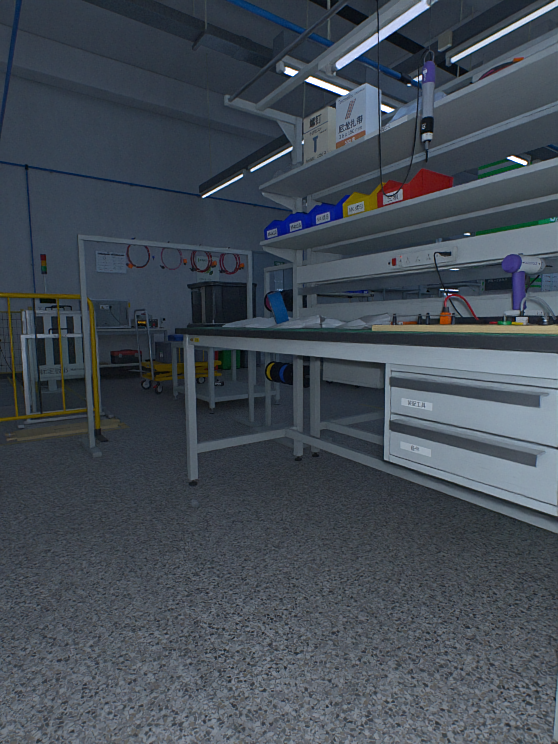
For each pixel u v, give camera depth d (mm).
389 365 1121
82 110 6279
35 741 856
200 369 5683
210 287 4065
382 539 1636
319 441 2249
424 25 5488
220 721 896
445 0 5062
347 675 1010
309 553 1542
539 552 1536
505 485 893
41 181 6068
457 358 937
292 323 1610
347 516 1831
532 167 1183
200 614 1225
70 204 6296
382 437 2296
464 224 1831
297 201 2419
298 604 1264
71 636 1142
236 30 5555
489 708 921
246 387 4504
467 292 5468
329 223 1854
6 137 5799
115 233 6677
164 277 7165
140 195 6837
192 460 2173
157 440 3034
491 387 886
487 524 1750
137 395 4917
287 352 1444
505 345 812
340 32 5609
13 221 5924
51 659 1065
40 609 1251
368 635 1138
